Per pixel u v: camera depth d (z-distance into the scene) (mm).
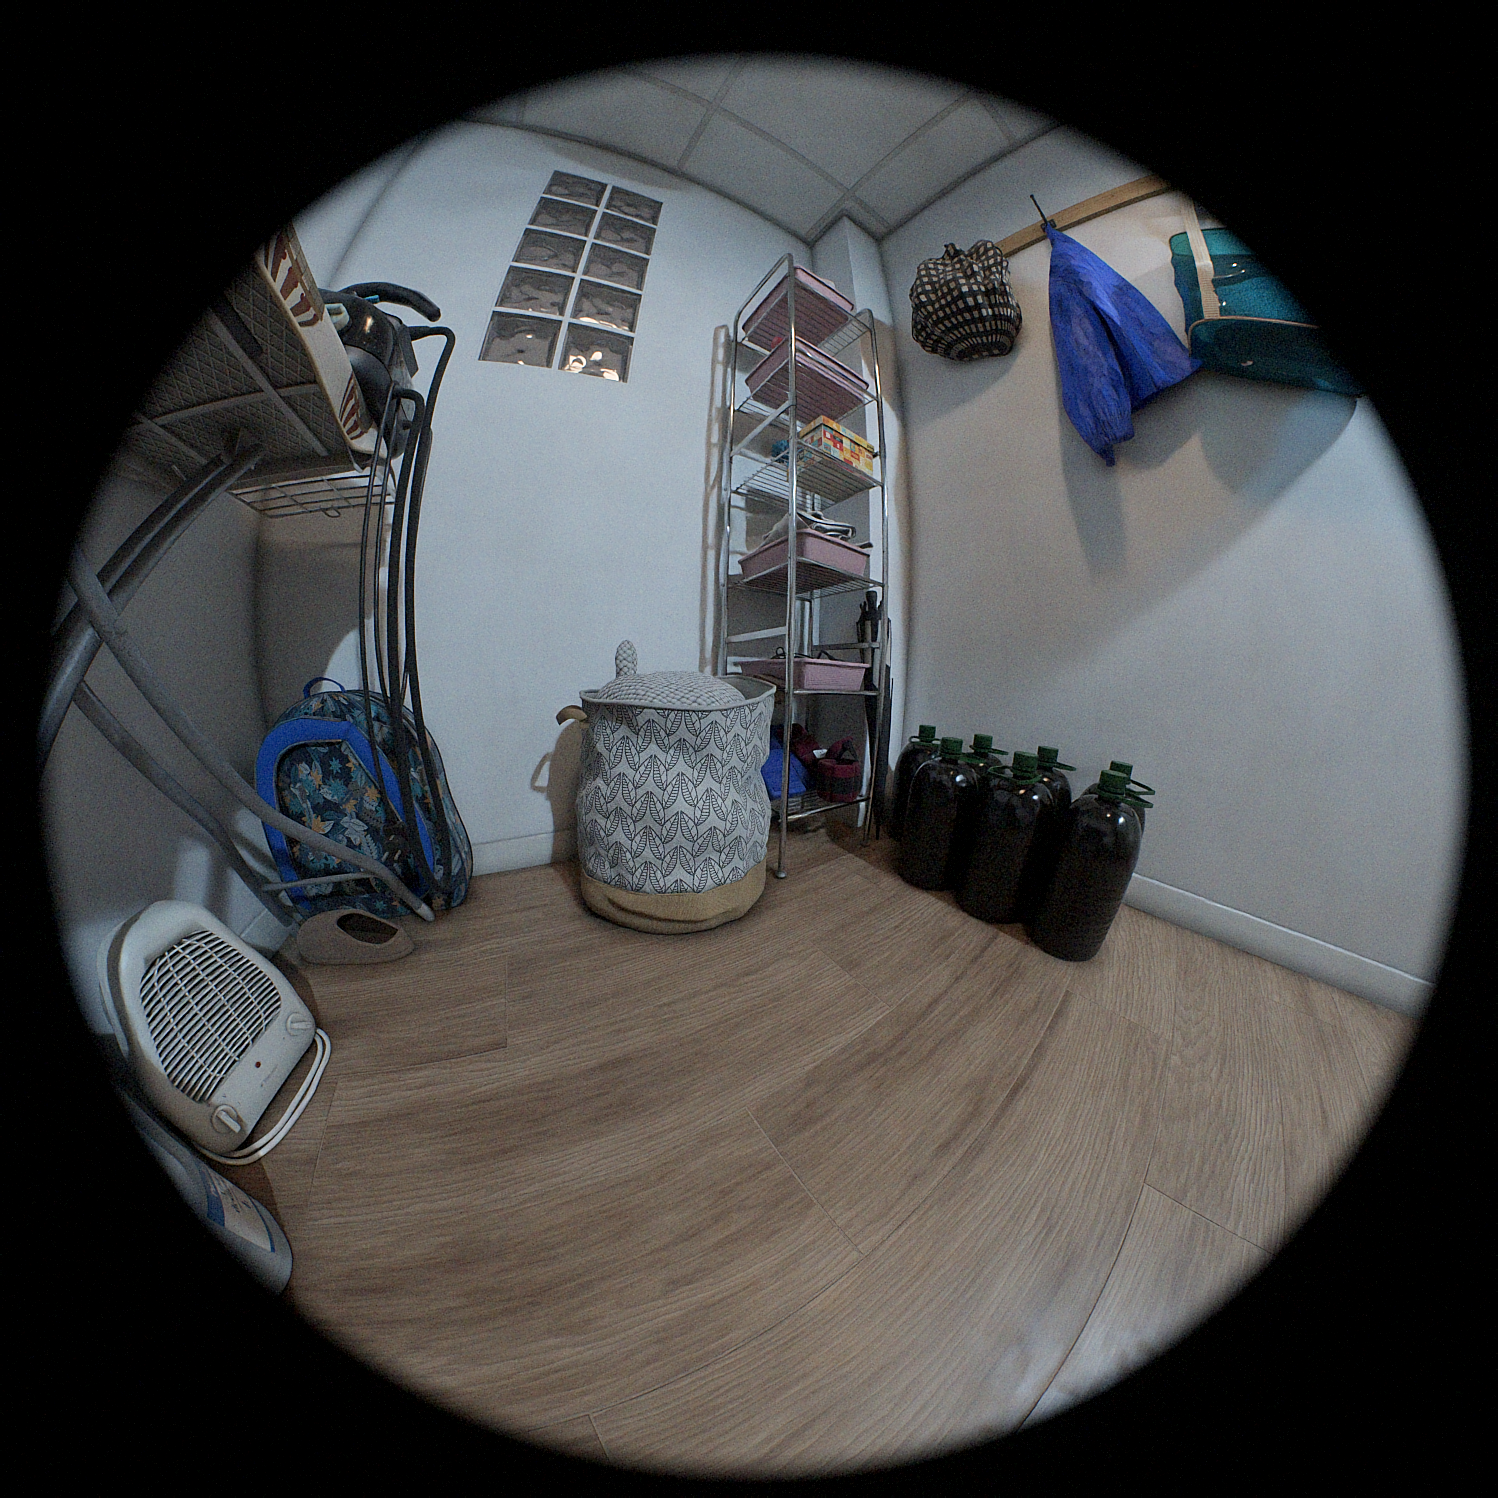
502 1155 200
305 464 202
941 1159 219
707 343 660
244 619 287
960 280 383
